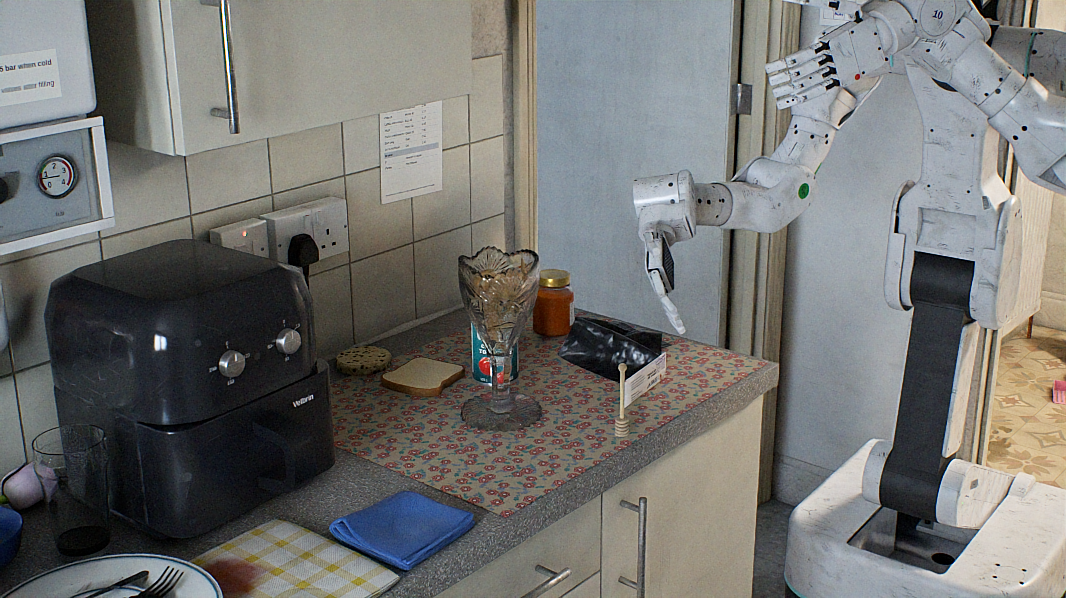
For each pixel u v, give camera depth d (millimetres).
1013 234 2375
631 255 3478
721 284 3329
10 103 1300
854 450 3344
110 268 1611
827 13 3061
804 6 3106
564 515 1707
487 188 2360
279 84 1566
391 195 2170
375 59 1679
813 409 3393
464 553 1555
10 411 1707
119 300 1516
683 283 3399
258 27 1524
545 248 3655
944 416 2475
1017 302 4361
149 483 1534
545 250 3657
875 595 2544
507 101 2361
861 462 2922
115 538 1590
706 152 3247
